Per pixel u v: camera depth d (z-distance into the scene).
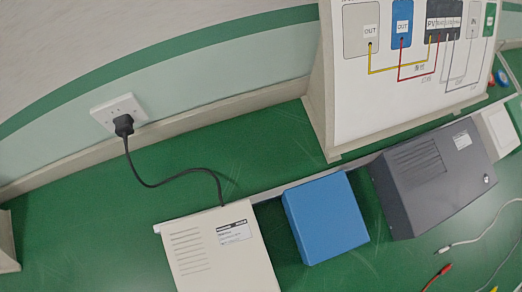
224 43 0.395
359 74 0.378
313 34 0.438
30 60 0.252
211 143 0.563
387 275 0.474
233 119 0.581
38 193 0.518
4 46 0.205
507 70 0.674
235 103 0.534
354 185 0.535
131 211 0.514
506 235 0.484
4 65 0.228
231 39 0.392
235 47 0.412
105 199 0.521
